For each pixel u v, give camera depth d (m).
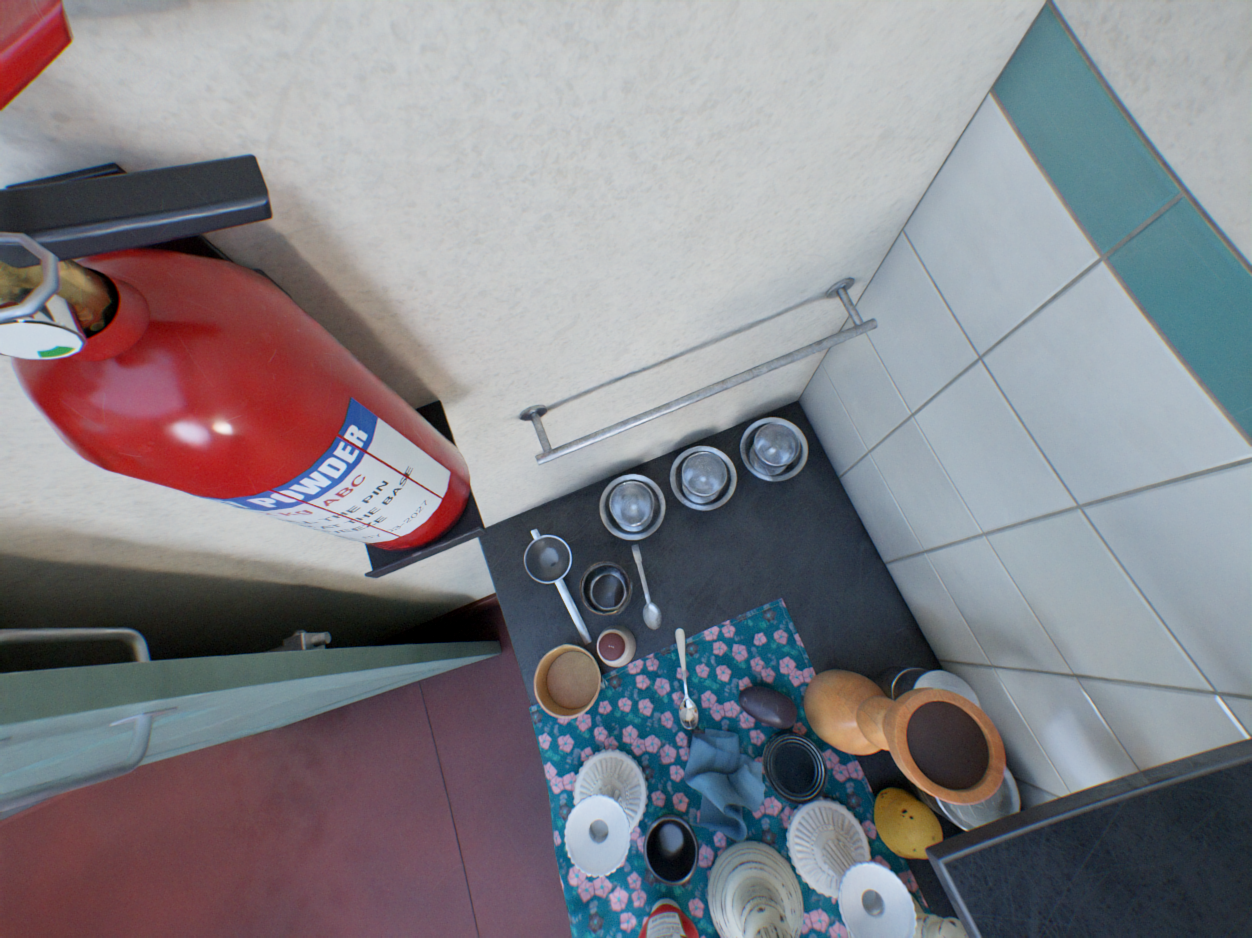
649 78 0.351
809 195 0.515
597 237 0.453
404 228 0.378
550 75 0.326
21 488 0.488
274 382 0.293
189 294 0.277
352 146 0.321
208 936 1.665
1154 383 0.454
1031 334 0.531
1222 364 0.412
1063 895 0.452
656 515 1.005
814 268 0.638
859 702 0.833
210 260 0.303
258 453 0.301
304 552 0.821
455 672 1.781
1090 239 0.458
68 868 1.723
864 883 0.727
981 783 0.622
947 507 0.751
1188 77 0.383
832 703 0.859
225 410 0.282
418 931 1.636
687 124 0.392
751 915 0.791
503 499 0.941
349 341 0.455
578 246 0.454
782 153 0.454
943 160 0.555
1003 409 0.595
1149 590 0.532
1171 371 0.441
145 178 0.230
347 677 0.985
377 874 1.671
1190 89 0.383
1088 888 0.452
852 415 0.891
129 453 0.282
